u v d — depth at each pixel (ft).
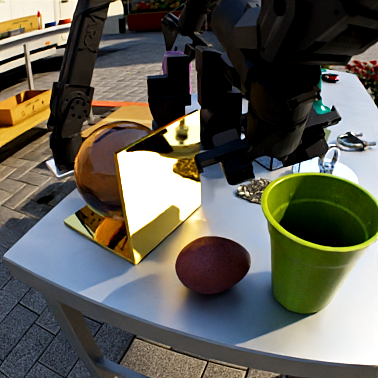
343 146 2.055
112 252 1.243
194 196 1.423
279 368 0.855
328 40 0.523
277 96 0.718
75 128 1.700
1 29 4.761
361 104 2.986
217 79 1.856
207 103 1.926
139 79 11.467
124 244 1.255
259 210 1.461
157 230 1.239
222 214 1.445
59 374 2.257
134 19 35.428
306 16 0.512
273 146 0.950
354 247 0.696
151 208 1.165
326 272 0.782
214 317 0.968
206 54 1.718
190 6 2.102
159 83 1.849
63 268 1.156
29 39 4.958
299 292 0.875
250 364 0.892
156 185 1.154
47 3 12.453
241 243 1.274
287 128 0.844
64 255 1.220
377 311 0.901
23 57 12.290
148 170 1.091
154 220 1.203
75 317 1.488
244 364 0.903
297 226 1.068
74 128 1.695
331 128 2.344
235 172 1.061
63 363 2.354
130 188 1.034
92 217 1.411
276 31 0.580
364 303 0.943
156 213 1.202
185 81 1.867
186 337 0.922
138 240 1.147
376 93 4.734
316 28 0.500
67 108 1.650
